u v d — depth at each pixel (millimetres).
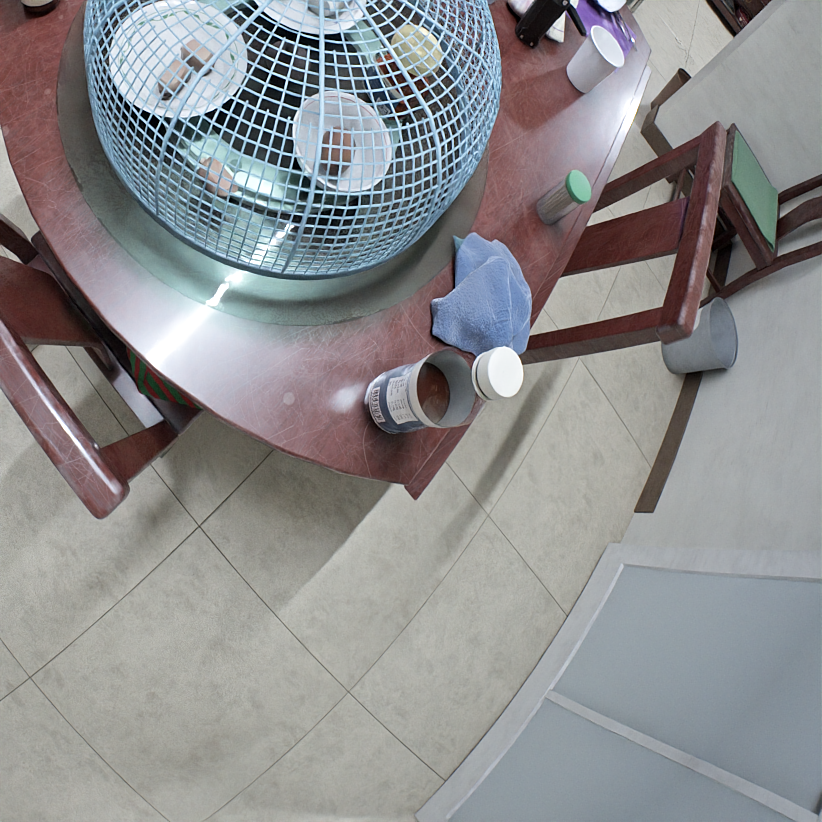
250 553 1121
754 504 740
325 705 996
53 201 556
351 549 1141
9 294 469
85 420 1189
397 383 438
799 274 988
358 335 539
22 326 441
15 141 577
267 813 874
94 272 534
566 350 617
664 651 691
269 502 1166
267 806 882
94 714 942
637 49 795
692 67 2032
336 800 894
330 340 535
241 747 944
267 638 1051
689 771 404
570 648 973
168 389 799
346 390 518
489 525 1179
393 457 498
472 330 523
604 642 893
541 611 1095
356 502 1182
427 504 1191
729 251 1506
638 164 1678
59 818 814
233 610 1070
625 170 1654
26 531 1082
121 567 1081
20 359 344
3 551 1057
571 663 937
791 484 648
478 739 958
